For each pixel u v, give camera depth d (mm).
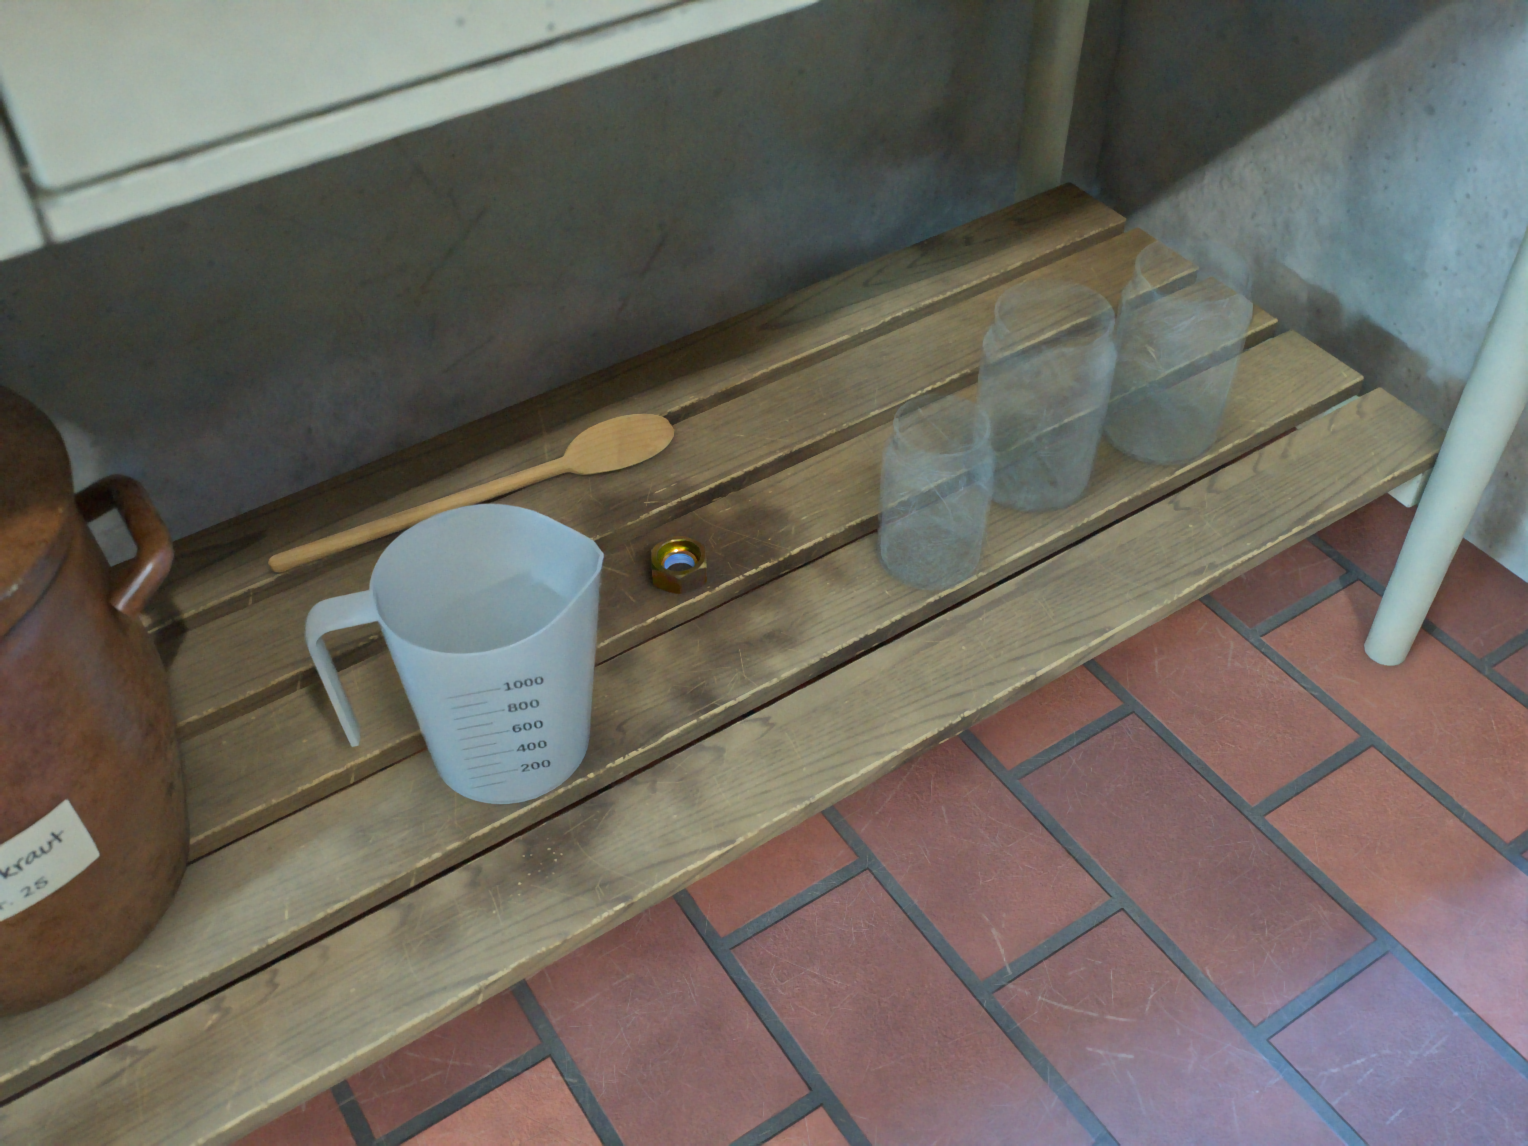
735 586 1017
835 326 1208
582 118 1152
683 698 942
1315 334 1378
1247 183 1374
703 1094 980
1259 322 1206
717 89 1207
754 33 1194
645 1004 1025
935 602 1003
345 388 1180
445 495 1074
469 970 813
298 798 901
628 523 1054
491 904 841
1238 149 1366
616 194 1214
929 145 1380
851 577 1014
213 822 881
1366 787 1143
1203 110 1383
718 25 484
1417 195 1225
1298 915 1067
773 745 916
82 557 699
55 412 1055
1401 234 1254
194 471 1148
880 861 1102
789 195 1320
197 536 1048
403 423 1233
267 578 1019
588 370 1312
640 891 846
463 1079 989
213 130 410
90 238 994
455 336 1209
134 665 742
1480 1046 998
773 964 1045
